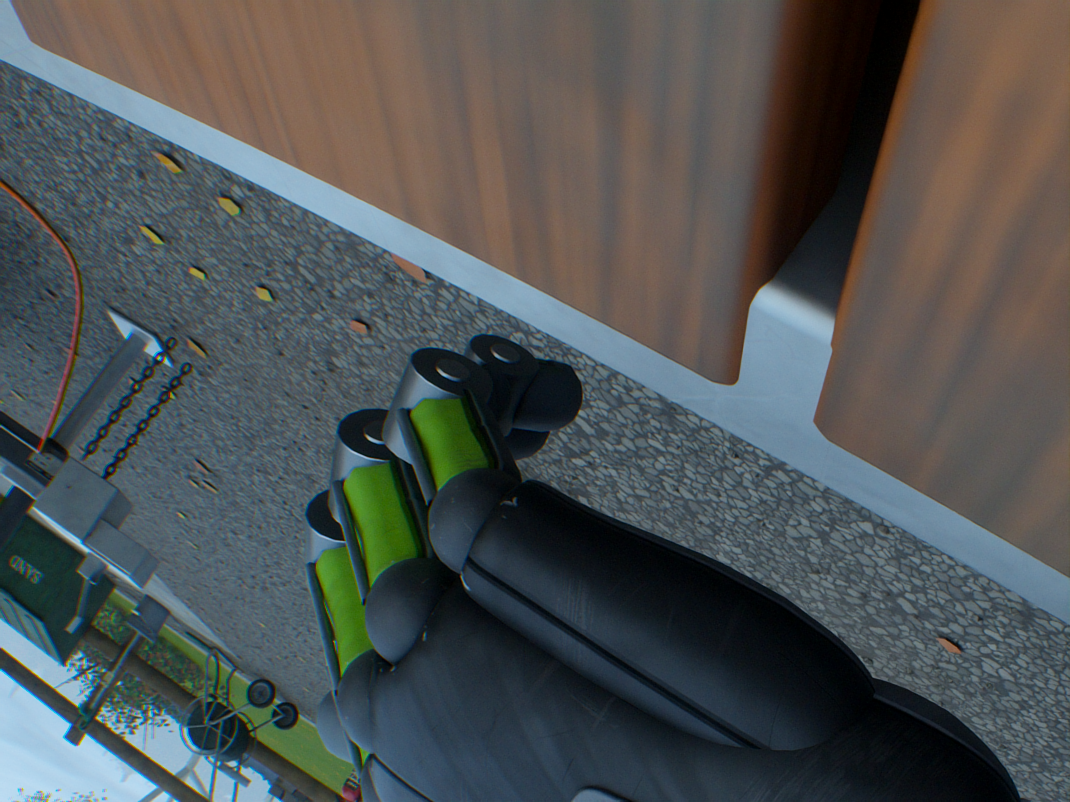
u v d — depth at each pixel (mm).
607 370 1415
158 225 1697
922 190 96
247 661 7449
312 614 4214
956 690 1748
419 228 143
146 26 126
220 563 4398
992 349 111
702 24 89
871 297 113
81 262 2060
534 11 96
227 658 8092
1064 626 1407
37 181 1787
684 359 140
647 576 173
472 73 109
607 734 178
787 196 111
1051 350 107
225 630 6470
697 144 104
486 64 106
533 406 214
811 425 142
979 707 1760
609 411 1511
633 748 178
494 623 180
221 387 2300
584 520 176
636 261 126
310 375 1960
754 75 93
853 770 173
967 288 105
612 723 178
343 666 204
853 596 1640
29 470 2032
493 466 181
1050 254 96
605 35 96
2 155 1759
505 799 187
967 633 1559
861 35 102
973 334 110
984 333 109
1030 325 105
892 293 111
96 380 2205
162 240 1745
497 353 208
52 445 2149
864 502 153
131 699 10629
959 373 117
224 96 133
